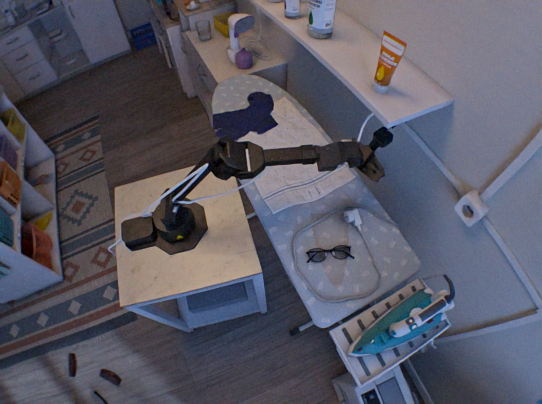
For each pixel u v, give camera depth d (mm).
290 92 1548
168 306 1667
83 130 2479
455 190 743
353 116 1096
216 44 1533
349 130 1166
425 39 624
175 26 1973
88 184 2151
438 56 613
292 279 827
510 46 424
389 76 583
